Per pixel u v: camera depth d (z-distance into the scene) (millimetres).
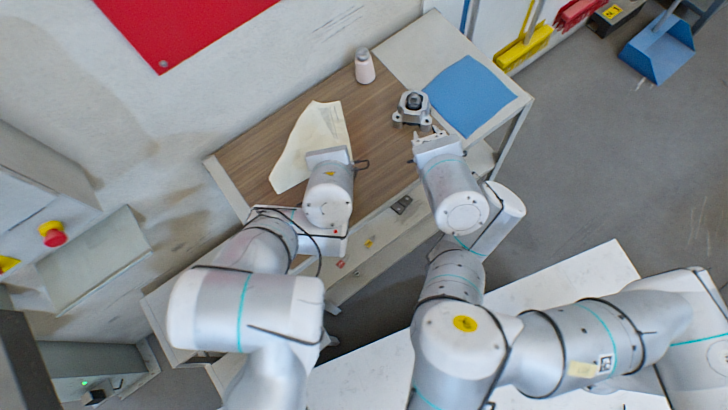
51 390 1000
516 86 1179
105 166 1015
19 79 743
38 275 1169
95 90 847
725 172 1955
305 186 1132
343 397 990
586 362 509
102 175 1031
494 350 465
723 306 605
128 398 1858
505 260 1911
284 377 504
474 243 807
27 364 987
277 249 641
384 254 1808
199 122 1093
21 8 664
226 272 532
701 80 2123
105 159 998
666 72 2152
